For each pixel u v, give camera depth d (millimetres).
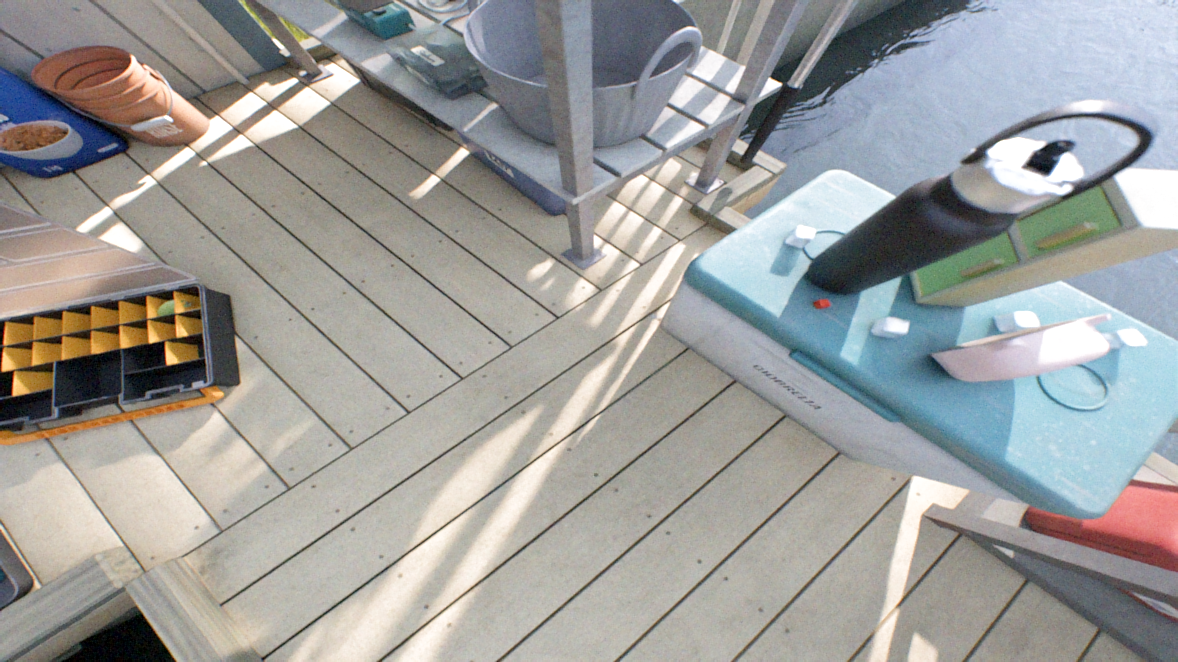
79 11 865
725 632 639
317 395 780
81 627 663
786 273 491
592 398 788
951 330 464
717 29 1862
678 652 628
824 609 654
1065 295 486
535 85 520
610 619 643
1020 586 678
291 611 640
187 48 1017
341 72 1159
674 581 666
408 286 881
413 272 895
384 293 873
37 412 754
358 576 661
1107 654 637
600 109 563
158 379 776
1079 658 638
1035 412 427
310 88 1144
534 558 676
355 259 906
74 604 603
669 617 646
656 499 716
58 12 849
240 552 671
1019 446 412
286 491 721
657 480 729
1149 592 428
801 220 525
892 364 446
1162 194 290
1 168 996
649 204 985
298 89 1127
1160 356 456
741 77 691
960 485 509
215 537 680
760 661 625
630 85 523
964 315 472
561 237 940
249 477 718
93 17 883
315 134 1059
